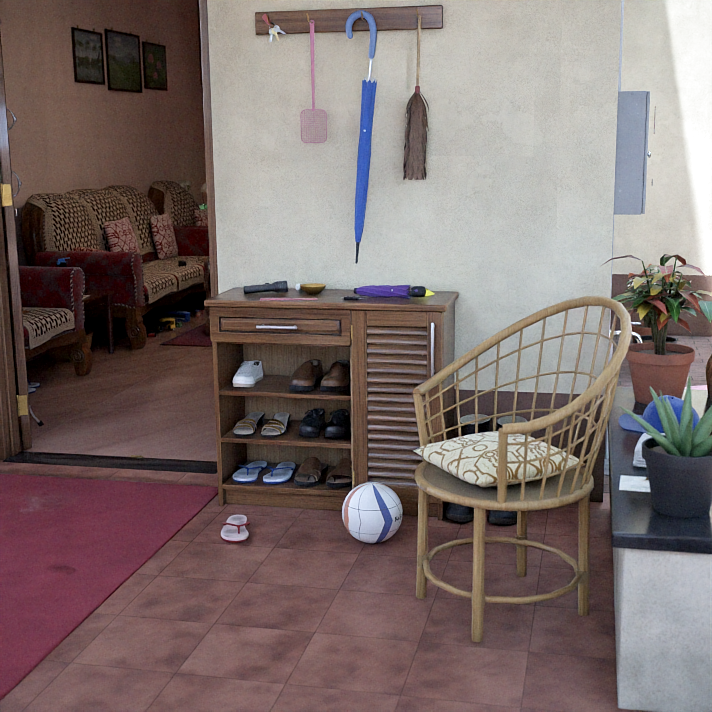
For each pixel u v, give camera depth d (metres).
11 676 2.839
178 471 4.573
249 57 4.078
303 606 3.248
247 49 4.073
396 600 3.282
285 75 4.062
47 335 5.977
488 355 4.110
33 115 7.695
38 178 7.791
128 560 3.604
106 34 8.743
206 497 4.224
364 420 3.919
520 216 3.979
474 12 3.870
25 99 7.582
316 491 4.038
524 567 3.435
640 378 3.707
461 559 3.591
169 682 2.807
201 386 6.129
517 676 2.815
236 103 4.123
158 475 4.524
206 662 2.910
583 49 3.816
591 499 4.135
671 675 2.604
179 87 10.335
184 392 5.990
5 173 4.657
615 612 3.078
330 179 4.105
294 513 4.048
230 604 3.269
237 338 3.961
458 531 3.844
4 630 3.105
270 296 4.008
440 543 3.734
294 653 2.954
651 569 2.562
